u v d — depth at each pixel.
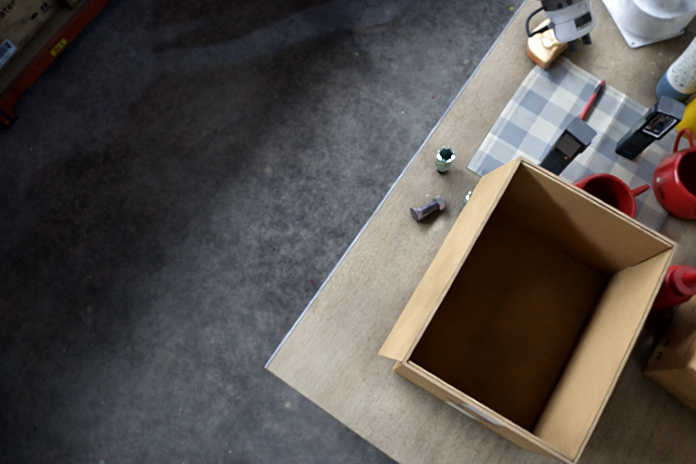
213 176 1.938
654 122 0.864
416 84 2.029
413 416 0.857
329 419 1.710
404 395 0.866
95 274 1.845
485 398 0.859
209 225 1.889
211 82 2.043
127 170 1.949
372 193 1.914
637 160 0.970
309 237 1.873
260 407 1.722
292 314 1.802
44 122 2.009
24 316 1.807
